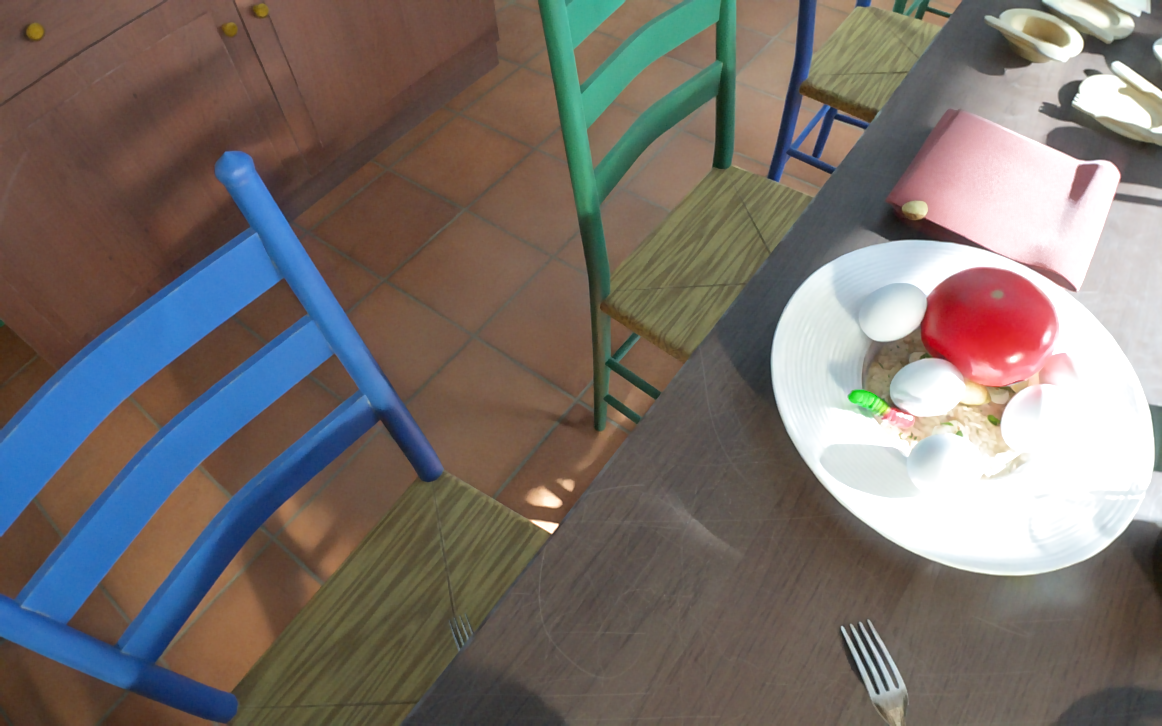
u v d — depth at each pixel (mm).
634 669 453
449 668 459
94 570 528
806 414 510
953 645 449
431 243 1722
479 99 2056
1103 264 633
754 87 2032
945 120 726
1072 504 461
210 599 1233
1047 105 777
